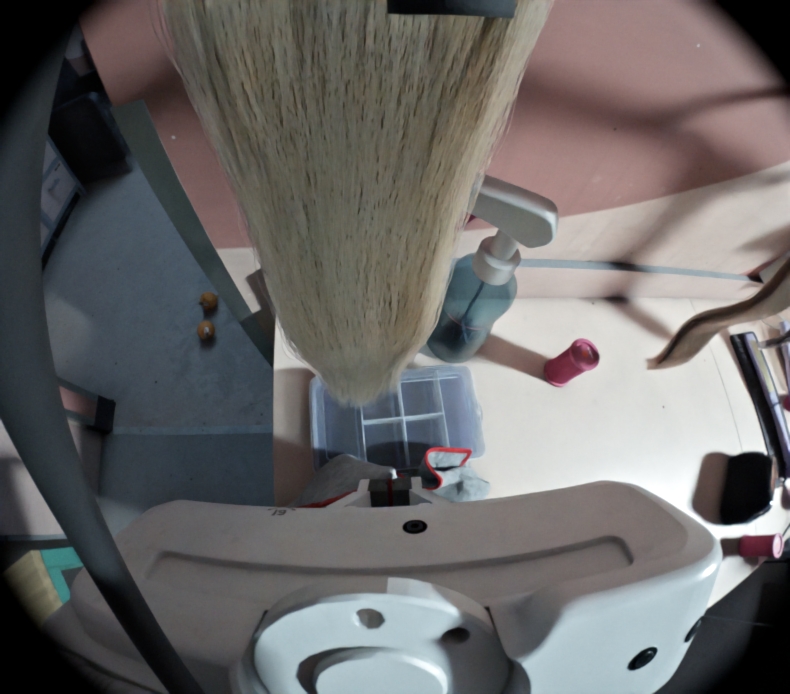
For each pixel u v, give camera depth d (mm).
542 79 168
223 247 283
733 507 301
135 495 950
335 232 92
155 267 1347
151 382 1132
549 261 361
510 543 86
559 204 281
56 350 1112
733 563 289
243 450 1083
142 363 1157
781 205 258
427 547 89
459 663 54
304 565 81
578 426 356
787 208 261
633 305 443
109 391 1088
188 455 1045
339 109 53
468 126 58
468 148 64
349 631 54
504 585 71
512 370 377
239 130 53
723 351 436
